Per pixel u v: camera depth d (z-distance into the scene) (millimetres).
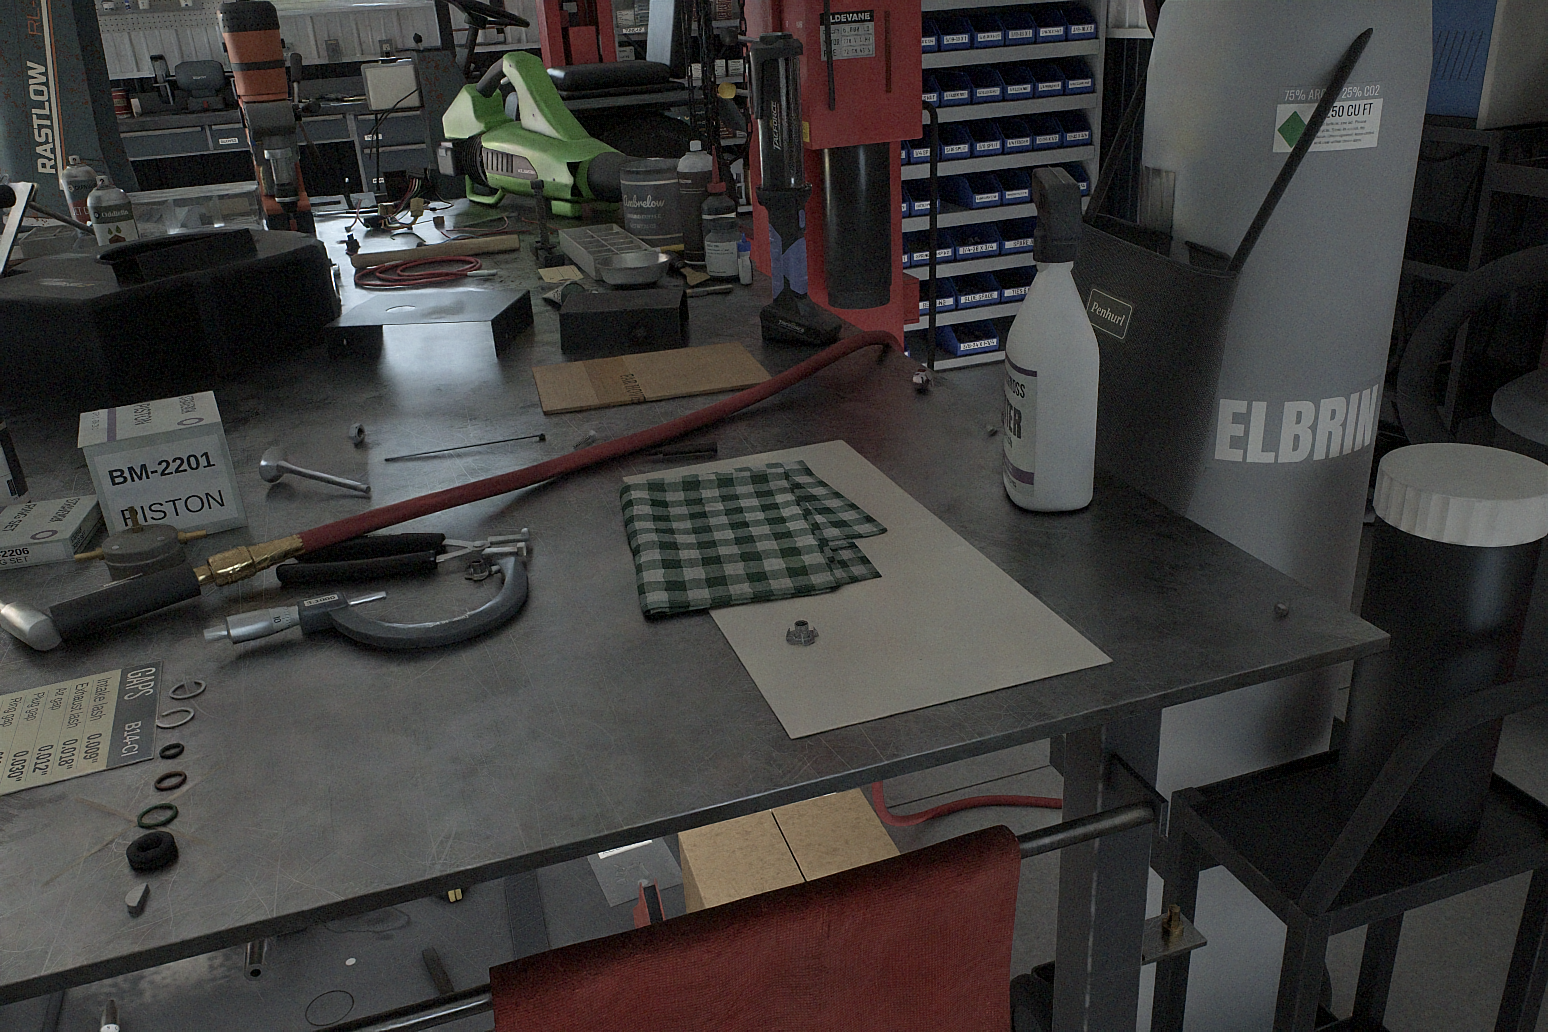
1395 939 1337
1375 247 1024
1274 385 1063
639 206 2057
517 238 2151
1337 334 1045
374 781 685
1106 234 1062
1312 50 954
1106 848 906
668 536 939
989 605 830
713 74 2683
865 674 757
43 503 1071
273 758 713
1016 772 2165
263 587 931
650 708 738
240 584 938
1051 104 4147
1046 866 1932
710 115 2719
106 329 1371
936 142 2737
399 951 1426
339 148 6894
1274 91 971
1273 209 967
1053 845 805
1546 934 1127
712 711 731
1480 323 2994
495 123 2659
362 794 675
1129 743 874
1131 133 4189
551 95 2482
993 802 2074
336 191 6972
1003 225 4589
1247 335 1053
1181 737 1236
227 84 6602
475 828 640
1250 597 821
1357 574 2776
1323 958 1031
